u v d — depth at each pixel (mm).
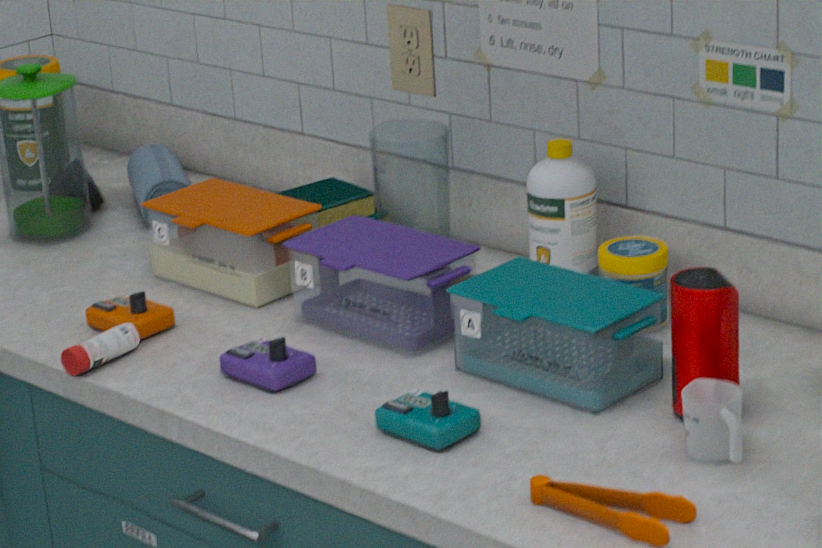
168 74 3081
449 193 2700
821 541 1854
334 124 2840
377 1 2700
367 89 2768
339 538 2139
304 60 2843
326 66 2814
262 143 2951
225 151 3020
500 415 2165
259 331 2442
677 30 2354
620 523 1882
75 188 2897
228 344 2408
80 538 2528
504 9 2537
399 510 1993
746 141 2332
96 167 3145
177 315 2511
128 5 3097
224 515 2281
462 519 1942
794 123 2276
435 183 2713
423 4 2640
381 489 2014
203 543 2330
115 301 2488
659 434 2094
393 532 2069
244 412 2216
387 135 2768
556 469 2032
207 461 2272
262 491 2213
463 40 2608
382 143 2781
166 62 3074
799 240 2322
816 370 2224
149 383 2311
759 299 2377
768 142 2310
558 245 2397
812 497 1938
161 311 2448
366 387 2259
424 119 2706
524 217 2613
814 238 2306
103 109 3211
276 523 2210
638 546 1868
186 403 2249
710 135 2367
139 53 3115
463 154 2673
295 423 2179
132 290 2607
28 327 2505
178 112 3073
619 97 2449
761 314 2382
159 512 2377
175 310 2528
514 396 2210
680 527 1898
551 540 1890
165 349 2406
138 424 2284
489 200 2649
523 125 2578
